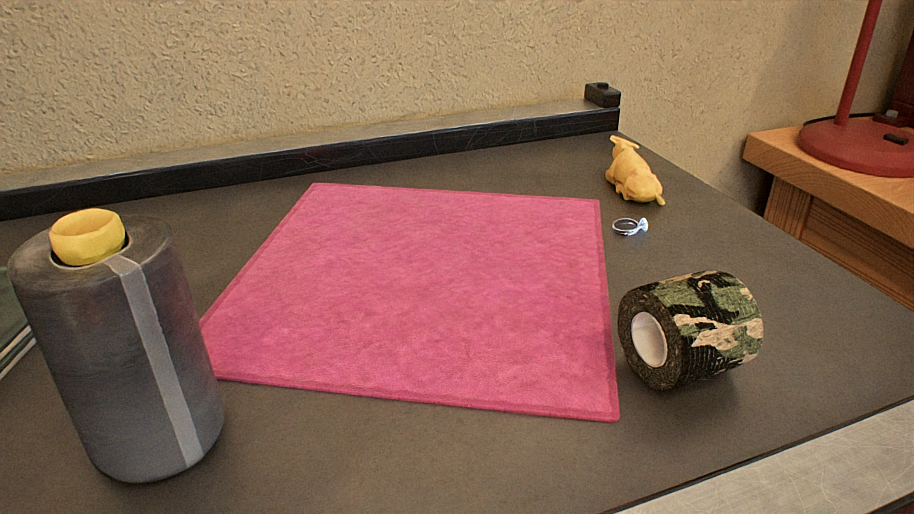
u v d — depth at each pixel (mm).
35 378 321
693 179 533
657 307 294
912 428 256
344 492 261
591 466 272
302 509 254
